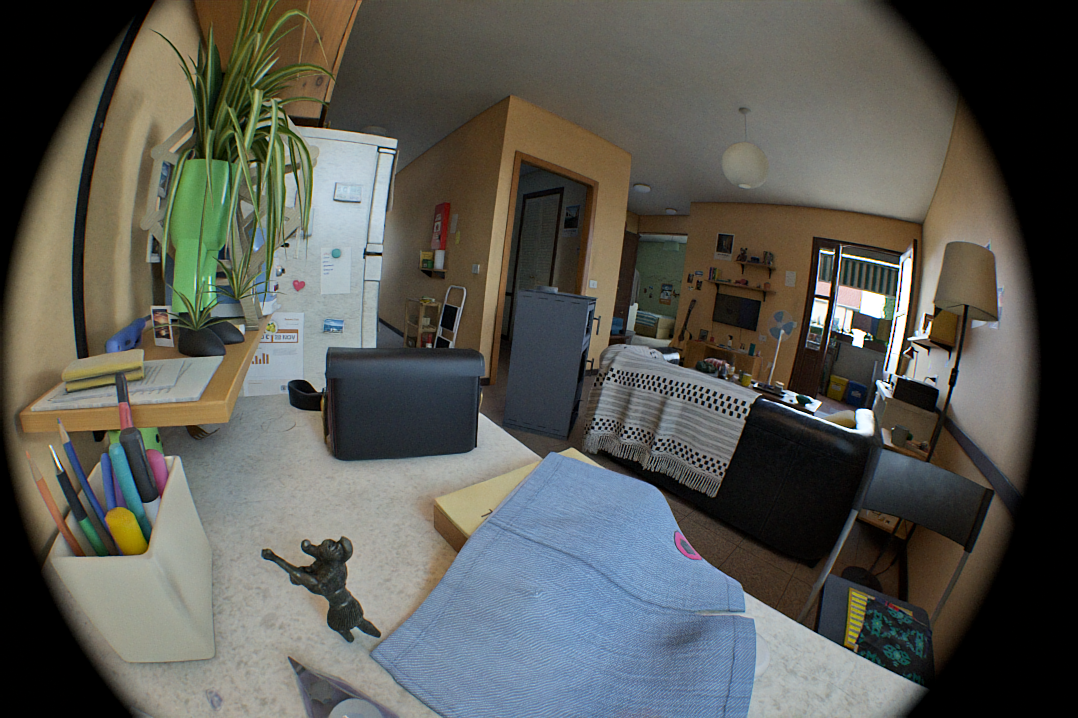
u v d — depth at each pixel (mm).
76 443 183
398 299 5127
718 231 4595
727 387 1436
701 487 1512
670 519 335
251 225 501
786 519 1146
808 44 939
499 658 181
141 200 328
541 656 184
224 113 206
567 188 4318
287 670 137
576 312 2108
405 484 382
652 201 5435
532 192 4901
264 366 935
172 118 344
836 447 990
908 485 456
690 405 1547
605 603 230
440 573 261
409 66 2057
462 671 170
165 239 232
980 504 269
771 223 3884
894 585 790
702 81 1770
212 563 193
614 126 2920
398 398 410
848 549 1128
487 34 1657
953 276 564
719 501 1427
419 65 2053
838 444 986
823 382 4617
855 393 4124
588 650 193
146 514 131
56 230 125
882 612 365
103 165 185
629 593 244
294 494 318
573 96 2453
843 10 551
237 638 142
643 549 285
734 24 1075
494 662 178
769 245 3966
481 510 305
